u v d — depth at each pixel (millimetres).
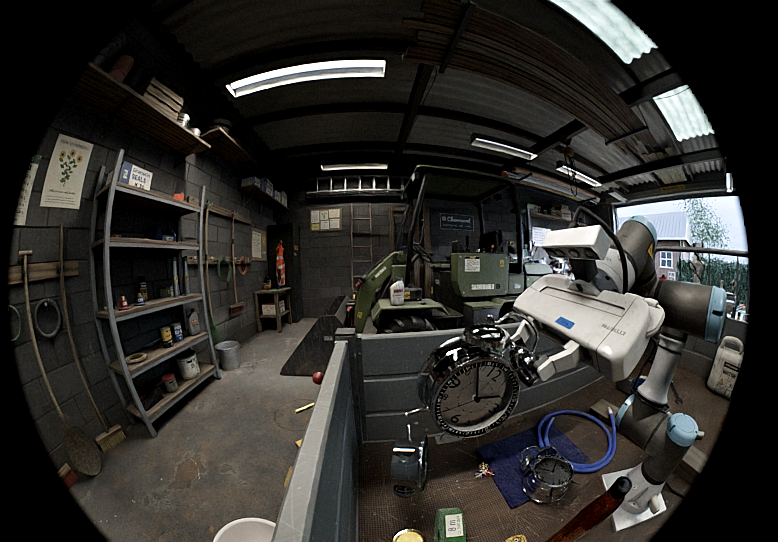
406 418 485
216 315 2038
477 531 192
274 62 1244
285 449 925
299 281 3893
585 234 136
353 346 434
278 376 1776
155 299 1090
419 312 2074
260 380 1667
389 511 271
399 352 459
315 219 3870
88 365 406
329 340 1781
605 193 3513
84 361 380
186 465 581
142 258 994
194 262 1631
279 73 1140
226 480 602
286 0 475
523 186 4042
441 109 2267
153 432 649
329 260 3998
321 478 123
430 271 4096
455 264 1945
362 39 1106
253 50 969
